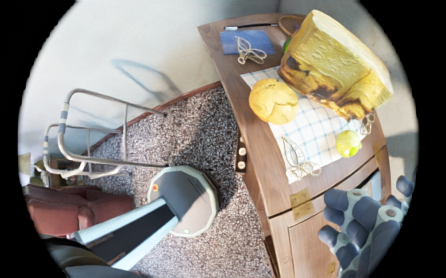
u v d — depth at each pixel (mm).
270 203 200
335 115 199
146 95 860
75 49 237
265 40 245
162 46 516
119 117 958
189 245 909
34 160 530
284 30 240
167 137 1072
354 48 69
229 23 274
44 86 222
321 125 202
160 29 412
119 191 1082
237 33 261
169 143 1061
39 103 254
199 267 859
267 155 213
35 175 540
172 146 1053
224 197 936
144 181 1050
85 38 232
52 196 356
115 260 215
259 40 248
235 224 891
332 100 156
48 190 396
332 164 189
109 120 920
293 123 212
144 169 1065
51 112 391
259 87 173
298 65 145
